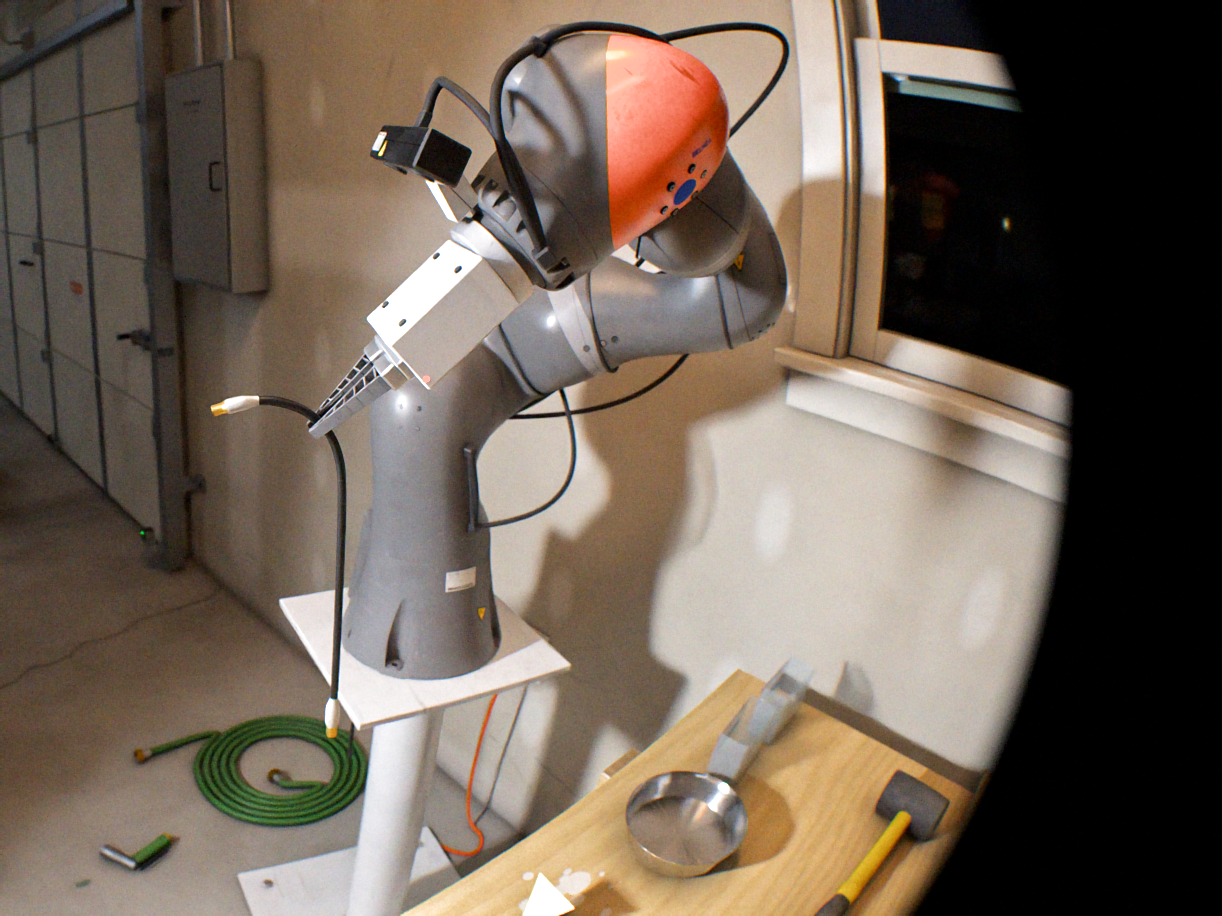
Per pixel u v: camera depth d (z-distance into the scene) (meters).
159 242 2.517
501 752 1.560
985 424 0.564
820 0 0.686
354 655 1.066
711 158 0.429
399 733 1.114
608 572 1.263
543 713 1.436
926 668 0.671
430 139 0.430
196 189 2.202
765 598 0.956
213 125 2.052
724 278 0.691
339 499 0.570
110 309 3.117
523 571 1.465
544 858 0.661
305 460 2.150
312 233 1.946
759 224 0.670
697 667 1.083
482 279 0.482
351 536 2.004
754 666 0.973
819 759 0.669
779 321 0.896
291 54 1.871
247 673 2.237
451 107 1.433
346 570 2.045
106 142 2.885
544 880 0.591
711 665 1.056
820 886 0.492
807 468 0.877
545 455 1.379
